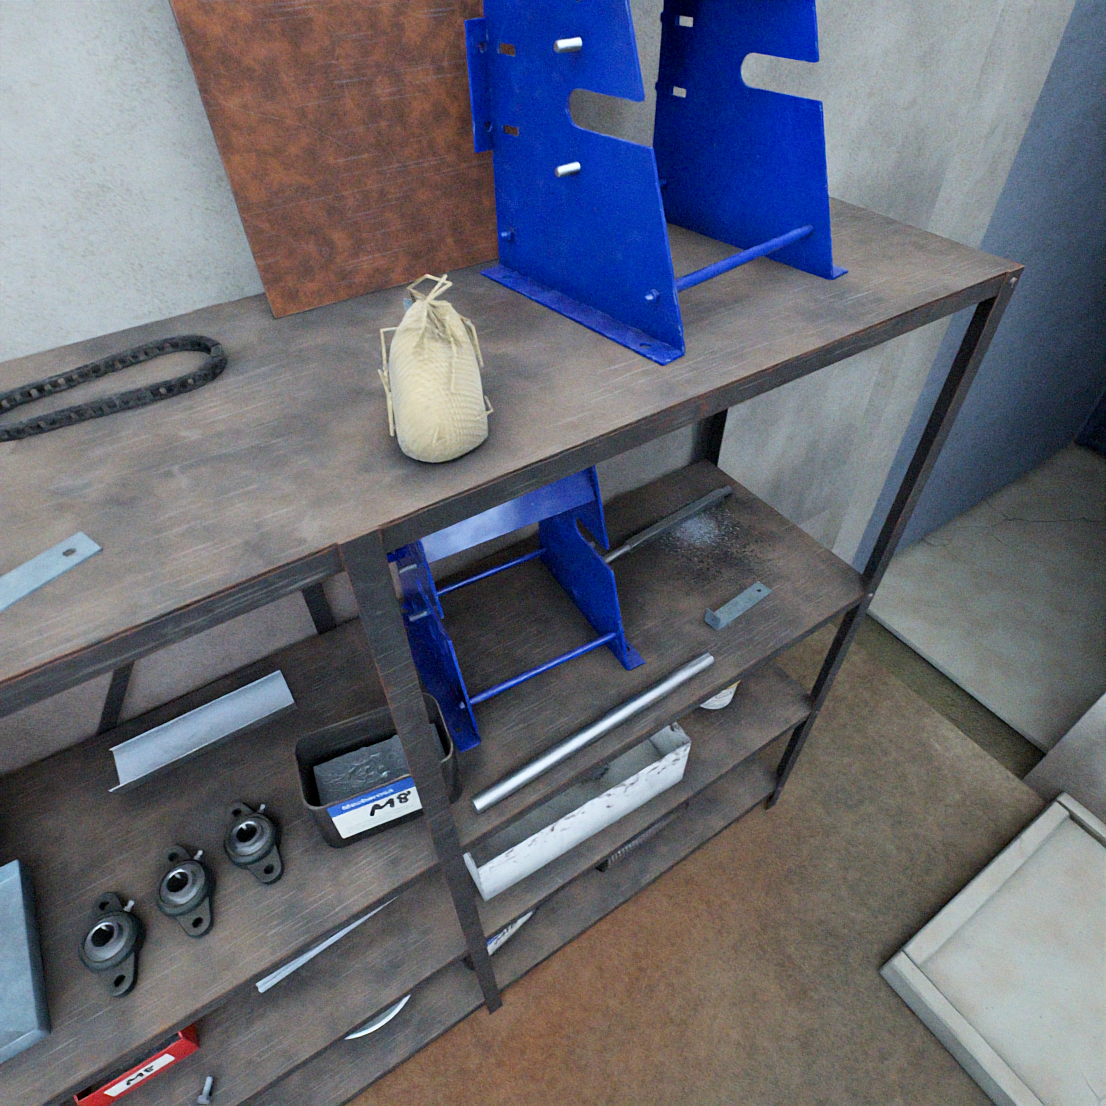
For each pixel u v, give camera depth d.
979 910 1.567
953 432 2.111
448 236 0.801
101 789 0.965
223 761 0.995
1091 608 2.277
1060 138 1.479
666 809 1.330
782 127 0.752
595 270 0.711
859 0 1.035
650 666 1.107
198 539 0.497
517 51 0.649
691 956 1.565
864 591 1.215
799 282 0.793
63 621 0.444
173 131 0.674
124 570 0.476
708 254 0.852
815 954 1.563
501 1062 1.427
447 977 1.436
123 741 1.019
